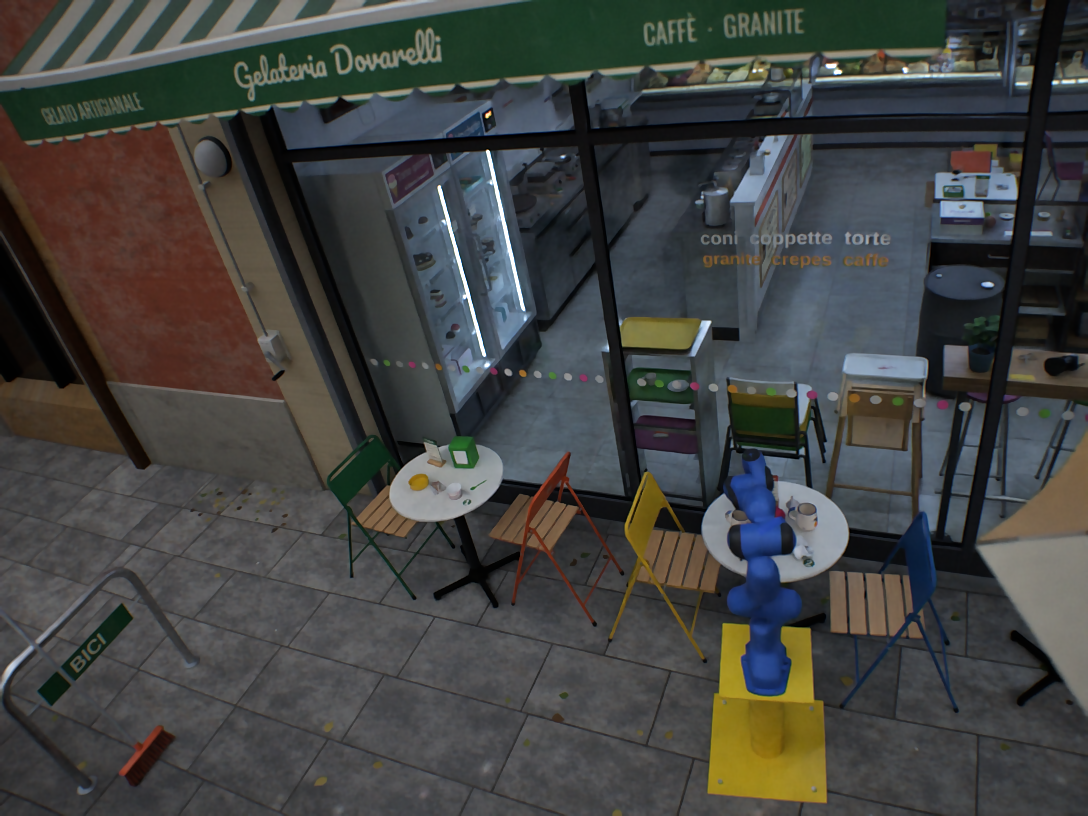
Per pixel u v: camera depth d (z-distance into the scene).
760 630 2.768
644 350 3.931
